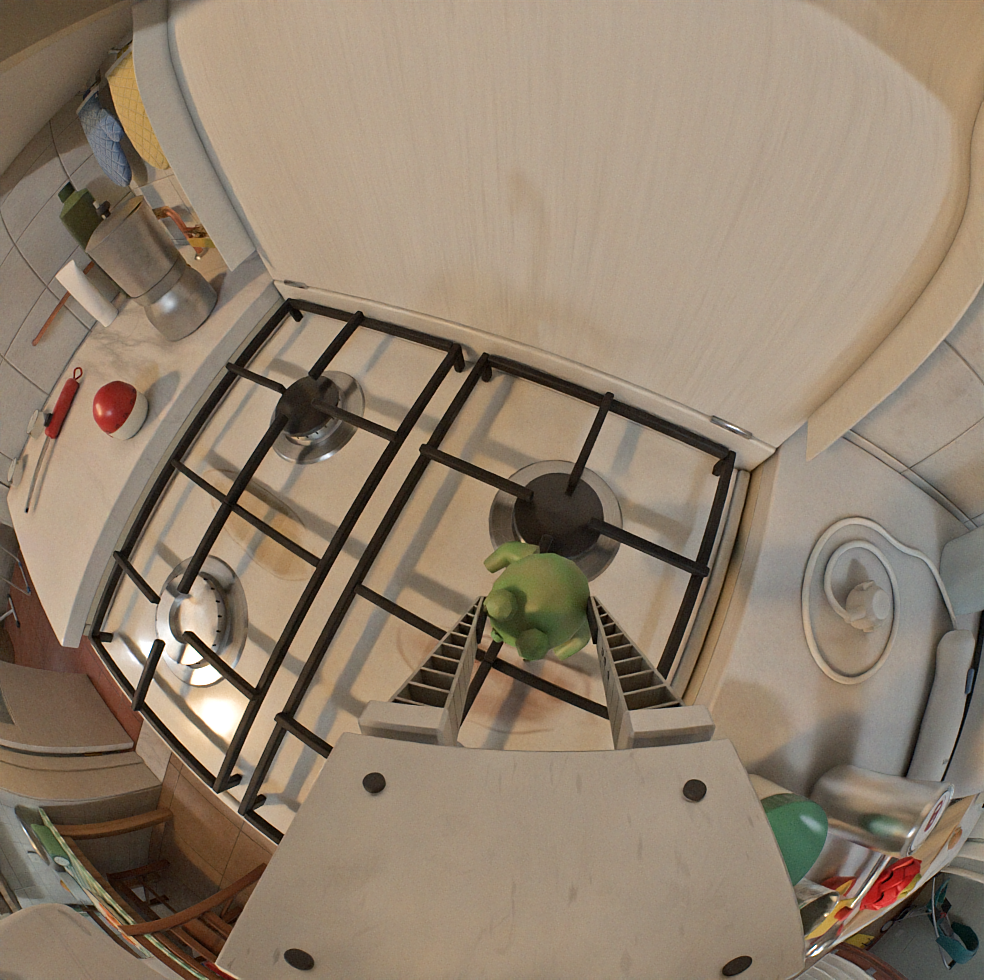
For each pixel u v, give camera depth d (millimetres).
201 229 401
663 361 280
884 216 101
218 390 380
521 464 358
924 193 67
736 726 223
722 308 213
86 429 373
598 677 290
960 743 135
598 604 192
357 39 127
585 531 307
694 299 219
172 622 313
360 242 304
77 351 456
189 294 367
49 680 812
